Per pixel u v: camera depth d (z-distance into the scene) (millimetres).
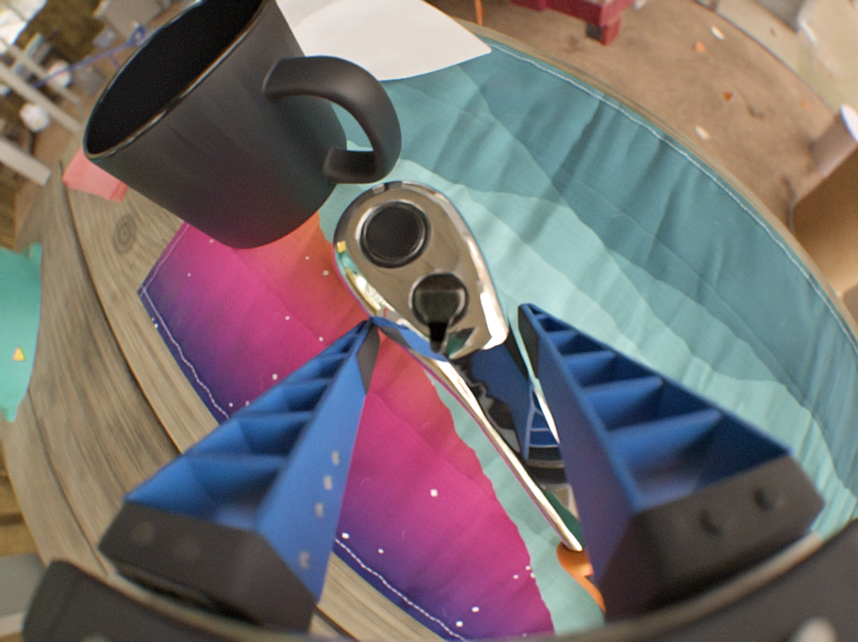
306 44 193
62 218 219
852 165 466
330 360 101
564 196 144
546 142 150
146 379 163
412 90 167
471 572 122
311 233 159
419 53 172
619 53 1119
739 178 947
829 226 641
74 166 205
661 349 126
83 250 208
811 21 998
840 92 877
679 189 136
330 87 90
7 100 1674
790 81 963
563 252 140
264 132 104
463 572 123
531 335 102
